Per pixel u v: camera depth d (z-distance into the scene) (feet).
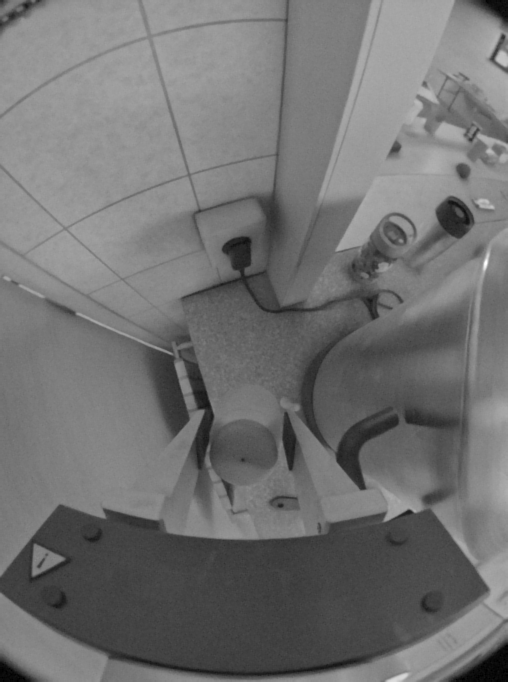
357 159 0.461
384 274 1.614
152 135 0.517
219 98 0.462
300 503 0.309
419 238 1.348
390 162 1.887
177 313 1.919
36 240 0.671
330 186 0.551
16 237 0.600
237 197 0.901
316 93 0.353
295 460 0.375
